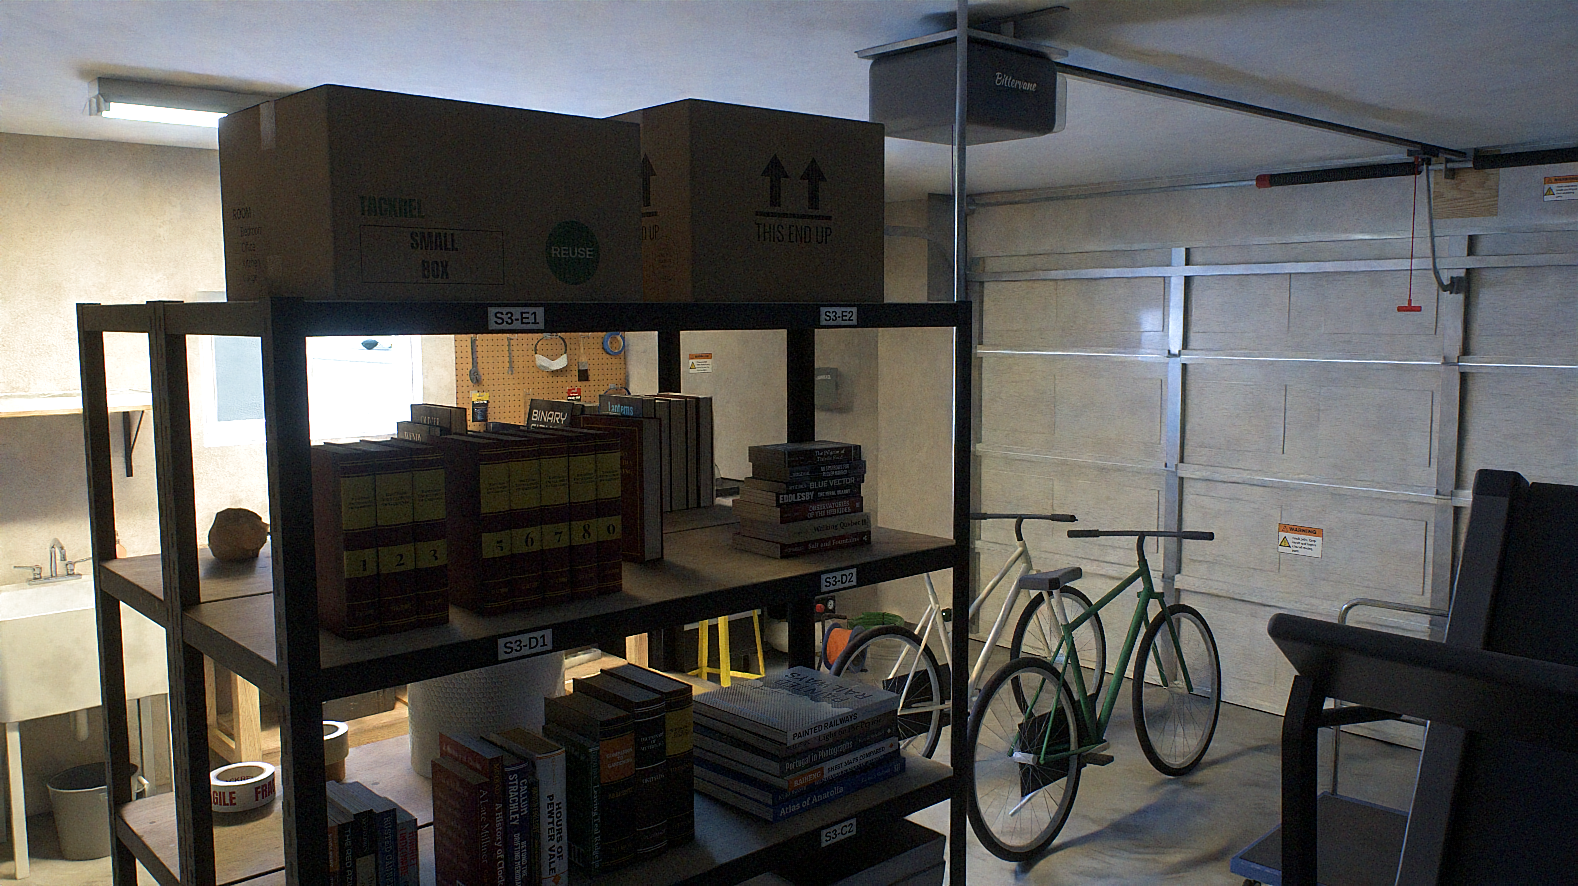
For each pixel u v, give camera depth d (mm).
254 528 2084
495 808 1741
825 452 2143
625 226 1757
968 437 2224
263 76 3292
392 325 1488
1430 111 3943
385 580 1604
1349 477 5256
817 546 2146
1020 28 2766
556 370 5800
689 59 3091
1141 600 4680
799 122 1986
